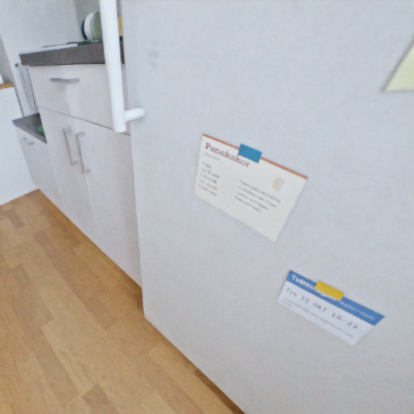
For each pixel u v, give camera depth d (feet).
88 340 2.796
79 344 2.755
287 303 1.085
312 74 0.637
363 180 0.656
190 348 2.249
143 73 1.139
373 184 0.642
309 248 0.886
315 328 1.019
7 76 4.516
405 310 0.725
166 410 2.171
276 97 0.740
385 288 0.735
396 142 0.574
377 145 0.600
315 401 1.231
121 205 2.409
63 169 3.283
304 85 0.663
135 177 1.632
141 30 1.018
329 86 0.620
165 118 1.177
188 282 1.718
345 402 1.078
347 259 0.787
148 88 1.164
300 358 1.173
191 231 1.432
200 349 2.085
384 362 0.852
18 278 3.591
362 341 0.875
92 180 2.681
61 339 2.807
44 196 5.494
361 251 0.741
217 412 2.132
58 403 2.243
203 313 1.752
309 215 0.832
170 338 2.537
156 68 1.064
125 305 3.184
